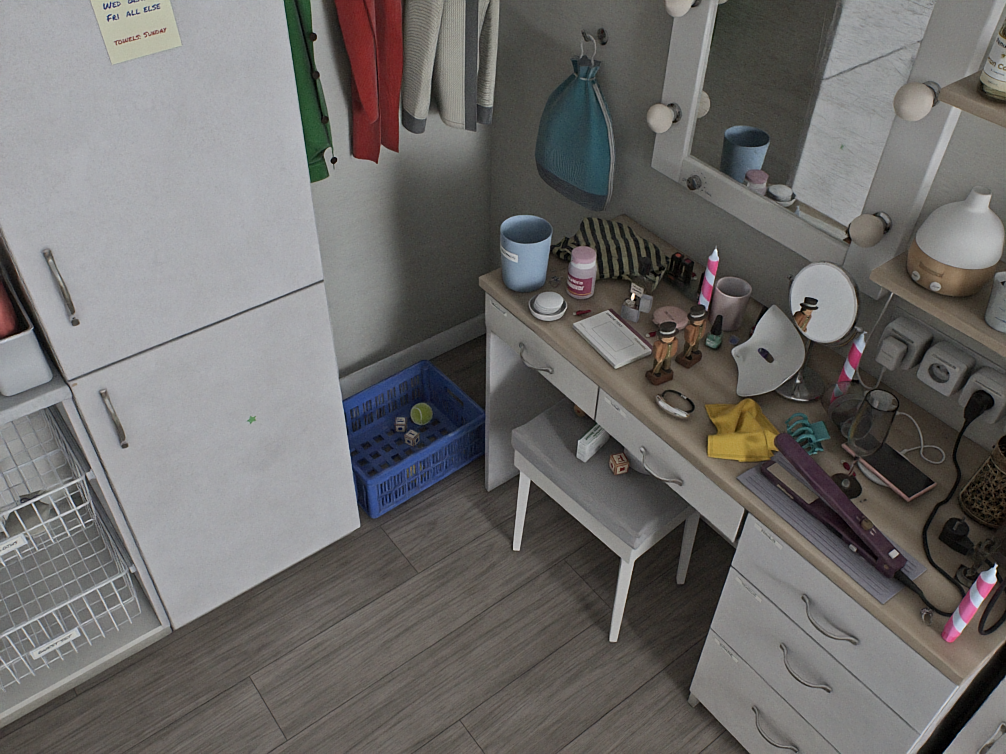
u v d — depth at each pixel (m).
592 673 2.127
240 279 1.646
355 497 2.239
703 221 2.012
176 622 2.081
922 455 1.631
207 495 1.909
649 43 1.924
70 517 2.306
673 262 1.965
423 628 2.204
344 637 2.182
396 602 2.257
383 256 2.562
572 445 2.042
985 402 1.545
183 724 2.014
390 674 2.113
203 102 1.412
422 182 2.496
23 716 2.021
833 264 1.594
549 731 2.021
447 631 2.200
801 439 1.650
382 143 2.308
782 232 1.793
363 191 2.385
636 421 1.739
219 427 1.821
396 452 2.613
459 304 2.889
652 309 1.938
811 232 1.735
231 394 1.791
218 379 1.748
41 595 2.136
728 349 1.846
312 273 1.745
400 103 2.299
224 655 2.140
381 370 2.815
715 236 2.000
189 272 1.570
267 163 1.545
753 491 1.564
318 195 2.301
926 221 1.400
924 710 1.418
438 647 2.168
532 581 2.312
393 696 2.073
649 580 2.323
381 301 2.659
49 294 1.433
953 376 1.594
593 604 2.266
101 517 2.036
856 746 1.599
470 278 2.850
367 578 2.307
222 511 1.966
